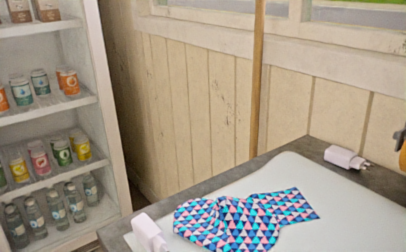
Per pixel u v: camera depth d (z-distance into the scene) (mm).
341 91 709
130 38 1563
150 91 1547
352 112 701
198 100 1210
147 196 2018
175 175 1586
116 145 1482
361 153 721
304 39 811
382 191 583
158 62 1392
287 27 840
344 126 727
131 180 2207
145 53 1473
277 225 511
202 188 615
